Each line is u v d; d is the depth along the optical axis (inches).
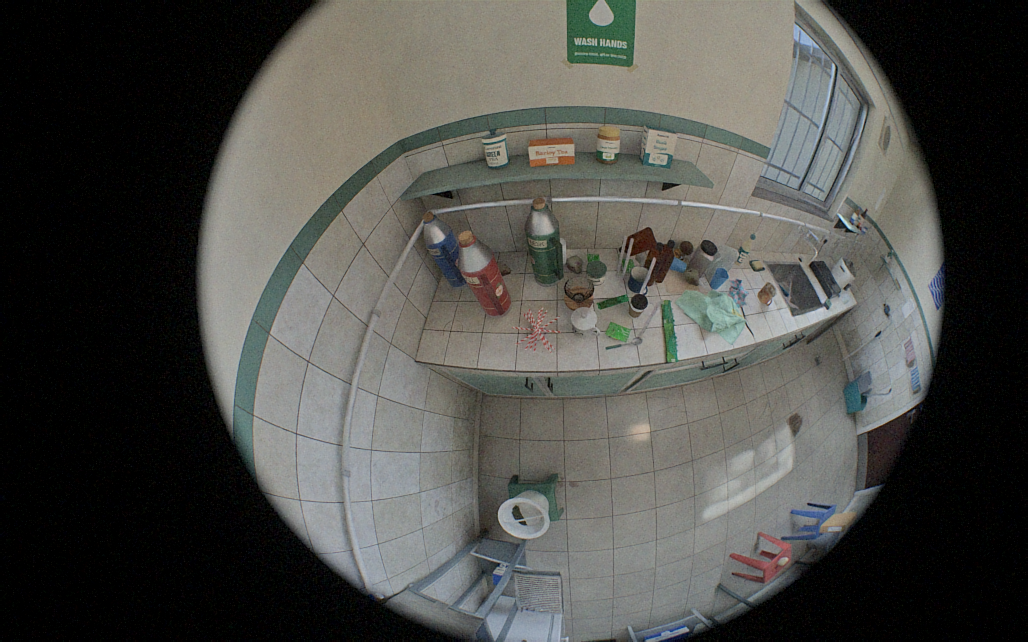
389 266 24.16
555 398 54.43
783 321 30.63
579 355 29.69
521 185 31.77
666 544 23.48
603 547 25.68
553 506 30.10
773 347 38.74
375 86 13.20
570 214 36.65
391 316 24.09
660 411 50.70
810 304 36.12
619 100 21.98
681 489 35.02
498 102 21.53
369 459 12.31
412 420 23.75
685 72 17.44
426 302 33.59
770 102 16.73
